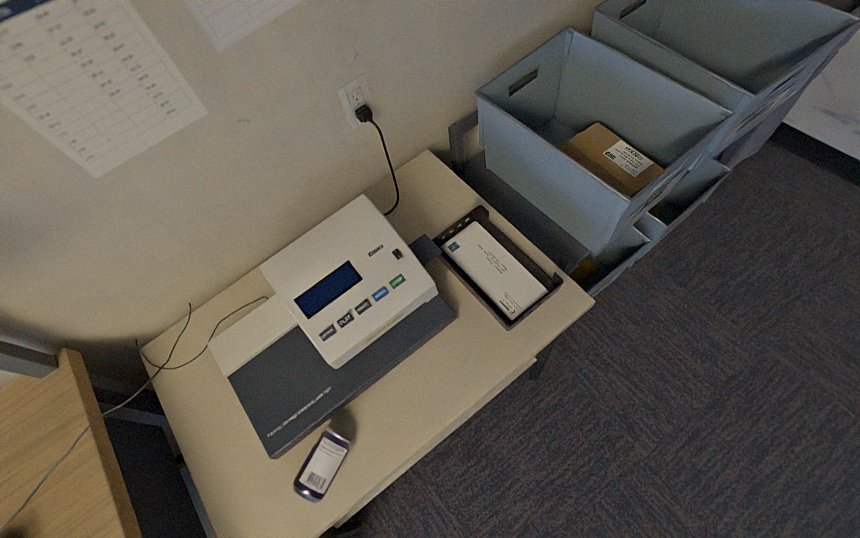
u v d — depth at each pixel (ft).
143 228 2.738
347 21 2.614
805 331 5.042
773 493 4.404
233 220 3.148
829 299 5.165
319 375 2.909
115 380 3.286
